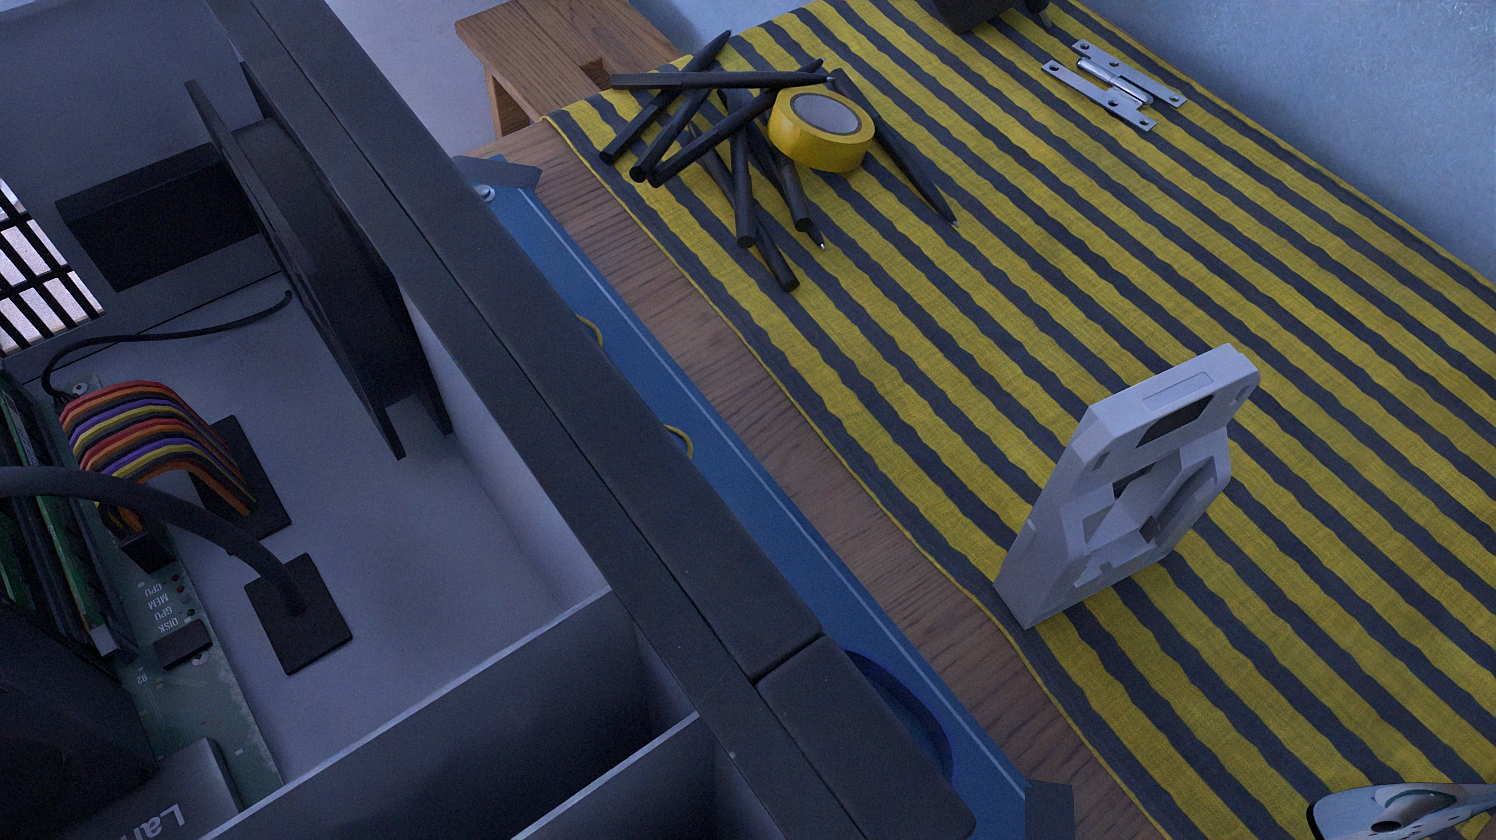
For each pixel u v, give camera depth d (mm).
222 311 490
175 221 437
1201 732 414
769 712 212
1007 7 643
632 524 235
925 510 467
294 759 375
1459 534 468
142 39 391
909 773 206
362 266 351
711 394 501
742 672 217
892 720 212
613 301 530
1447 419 504
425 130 308
